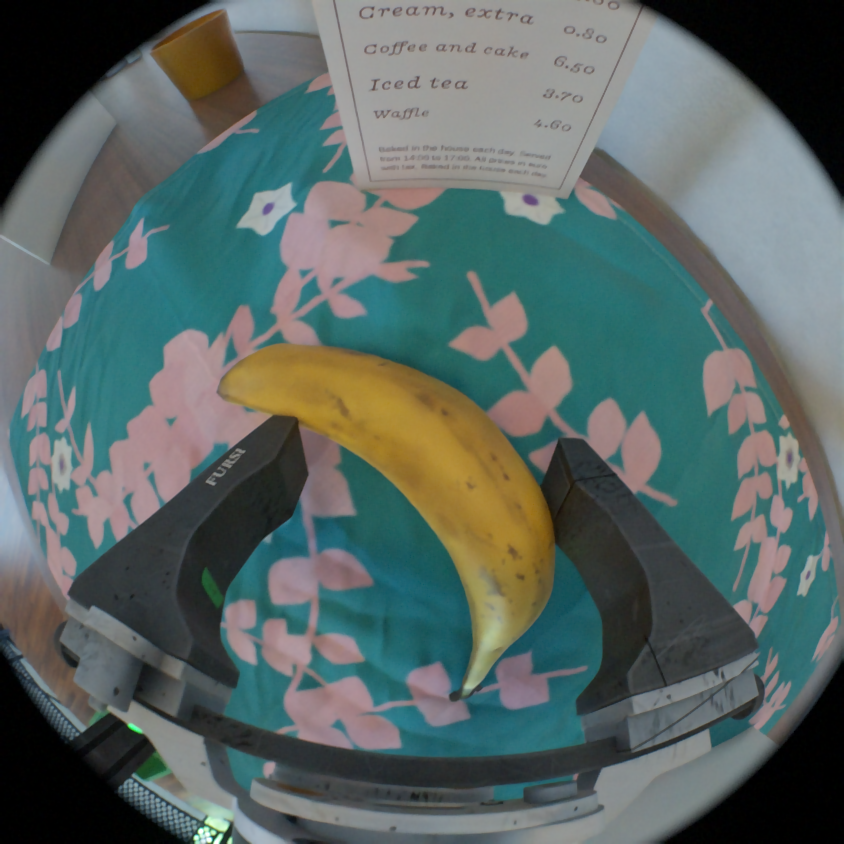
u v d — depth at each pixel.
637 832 0.061
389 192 0.137
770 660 0.112
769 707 0.107
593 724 0.051
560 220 0.135
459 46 0.060
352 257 0.125
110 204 0.145
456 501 0.093
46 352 0.135
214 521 0.075
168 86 0.162
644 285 0.132
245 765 0.113
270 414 0.110
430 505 0.097
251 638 0.121
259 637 0.121
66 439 0.130
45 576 0.123
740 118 0.059
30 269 0.145
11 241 0.090
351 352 0.107
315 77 0.149
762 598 0.118
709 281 0.134
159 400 0.130
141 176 0.146
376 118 0.093
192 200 0.140
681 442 0.126
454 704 0.117
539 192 0.134
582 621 0.120
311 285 0.132
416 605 0.122
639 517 0.079
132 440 0.129
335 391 0.099
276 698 0.118
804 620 0.113
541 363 0.130
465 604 0.122
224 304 0.133
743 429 0.126
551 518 0.103
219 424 0.129
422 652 0.121
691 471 0.124
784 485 0.123
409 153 0.114
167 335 0.133
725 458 0.125
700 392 0.128
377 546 0.124
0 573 0.971
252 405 0.110
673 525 0.123
